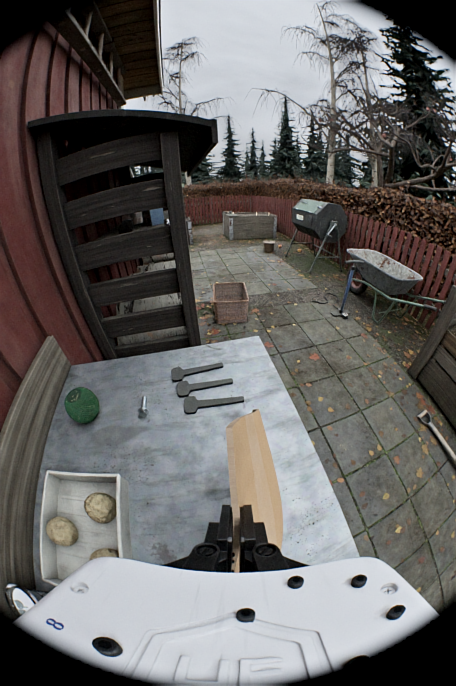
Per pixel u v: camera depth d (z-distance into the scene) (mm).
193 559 53
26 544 131
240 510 95
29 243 383
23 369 346
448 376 972
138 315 755
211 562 51
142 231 578
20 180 291
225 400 429
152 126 404
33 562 112
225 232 5124
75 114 264
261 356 537
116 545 197
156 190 512
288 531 223
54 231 481
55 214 451
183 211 552
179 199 528
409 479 739
